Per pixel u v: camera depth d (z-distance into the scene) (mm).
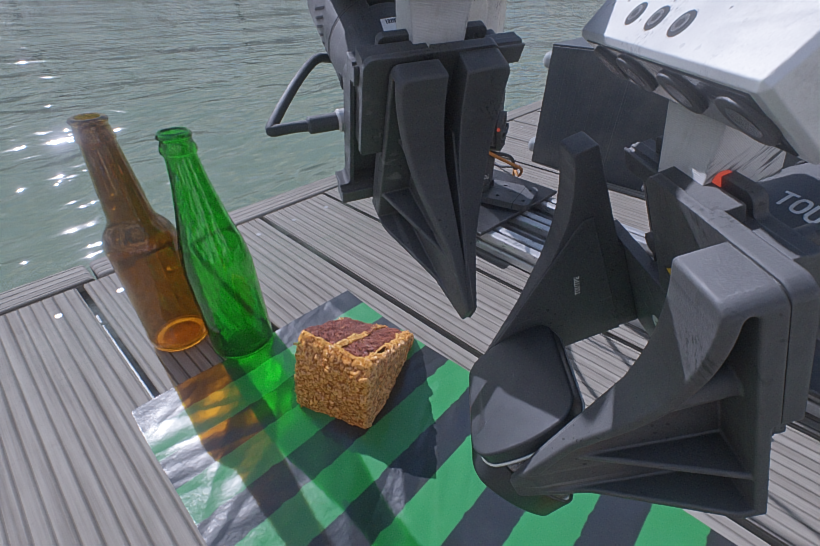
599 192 171
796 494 323
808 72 71
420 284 530
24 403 381
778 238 101
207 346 440
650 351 119
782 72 71
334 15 223
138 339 448
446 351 437
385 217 244
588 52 714
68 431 359
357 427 362
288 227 642
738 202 108
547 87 784
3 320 469
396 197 225
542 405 165
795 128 77
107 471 331
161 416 370
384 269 555
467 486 322
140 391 393
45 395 388
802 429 373
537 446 159
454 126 188
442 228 198
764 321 87
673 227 126
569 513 308
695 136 119
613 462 145
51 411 375
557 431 156
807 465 342
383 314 483
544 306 202
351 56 169
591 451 149
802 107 74
